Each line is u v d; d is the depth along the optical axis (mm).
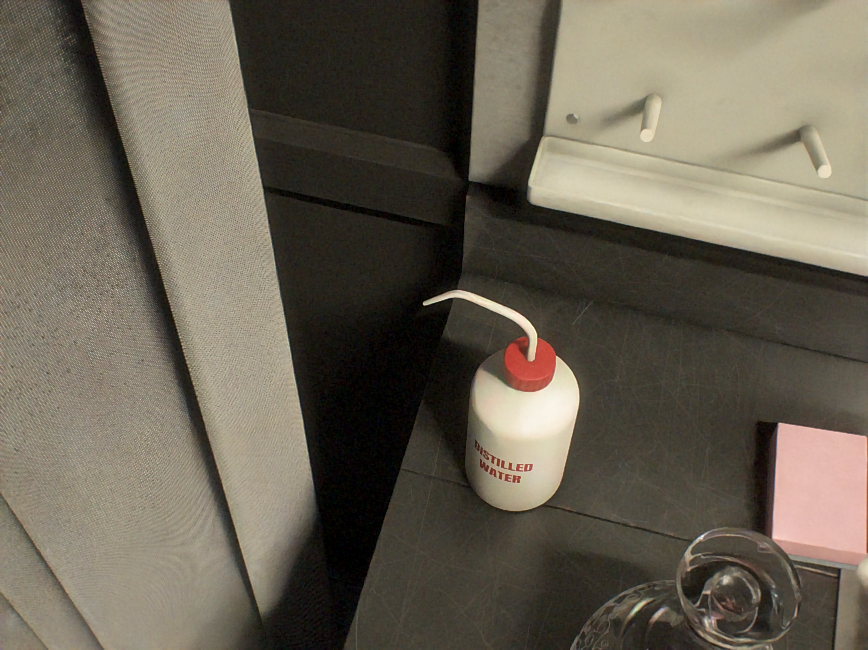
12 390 621
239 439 837
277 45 886
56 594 921
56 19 518
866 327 903
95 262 638
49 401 662
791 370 935
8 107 525
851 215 799
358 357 1245
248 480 889
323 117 941
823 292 882
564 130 809
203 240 666
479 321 958
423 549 849
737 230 772
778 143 767
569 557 847
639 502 871
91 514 766
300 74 906
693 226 779
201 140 623
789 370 935
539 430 766
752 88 734
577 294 967
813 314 907
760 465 889
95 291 653
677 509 868
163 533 887
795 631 819
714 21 700
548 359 751
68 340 654
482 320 958
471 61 847
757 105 745
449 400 917
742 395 922
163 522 877
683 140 787
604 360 938
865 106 722
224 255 704
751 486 879
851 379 931
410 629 817
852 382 930
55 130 558
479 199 900
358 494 1544
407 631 816
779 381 929
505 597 830
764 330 940
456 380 927
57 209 589
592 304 968
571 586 835
